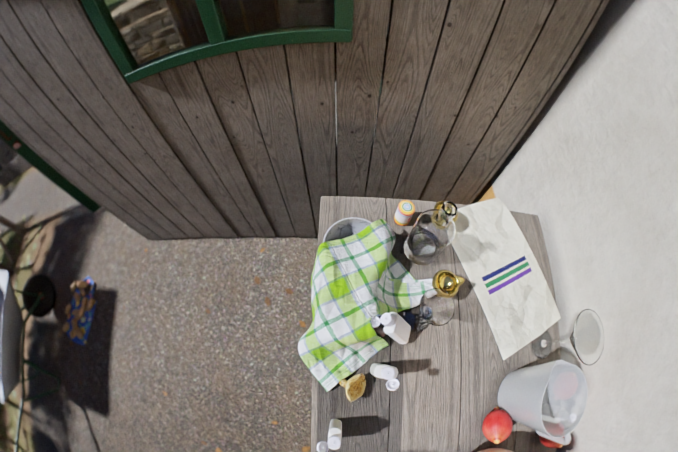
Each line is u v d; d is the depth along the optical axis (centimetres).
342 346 49.5
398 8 35.0
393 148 80.9
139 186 93.9
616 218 36.4
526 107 54.1
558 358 51.9
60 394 117.3
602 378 38.0
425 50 44.8
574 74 37.2
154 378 128.3
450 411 49.5
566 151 49.9
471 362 52.5
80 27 20.8
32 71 21.8
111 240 155.4
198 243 153.5
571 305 52.8
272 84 56.2
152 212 117.3
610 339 37.7
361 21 39.1
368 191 106.8
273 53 46.8
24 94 26.3
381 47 45.6
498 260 59.3
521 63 41.0
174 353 133.4
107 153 69.1
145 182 91.9
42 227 163.0
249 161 87.7
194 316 140.2
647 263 28.1
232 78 52.8
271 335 137.9
